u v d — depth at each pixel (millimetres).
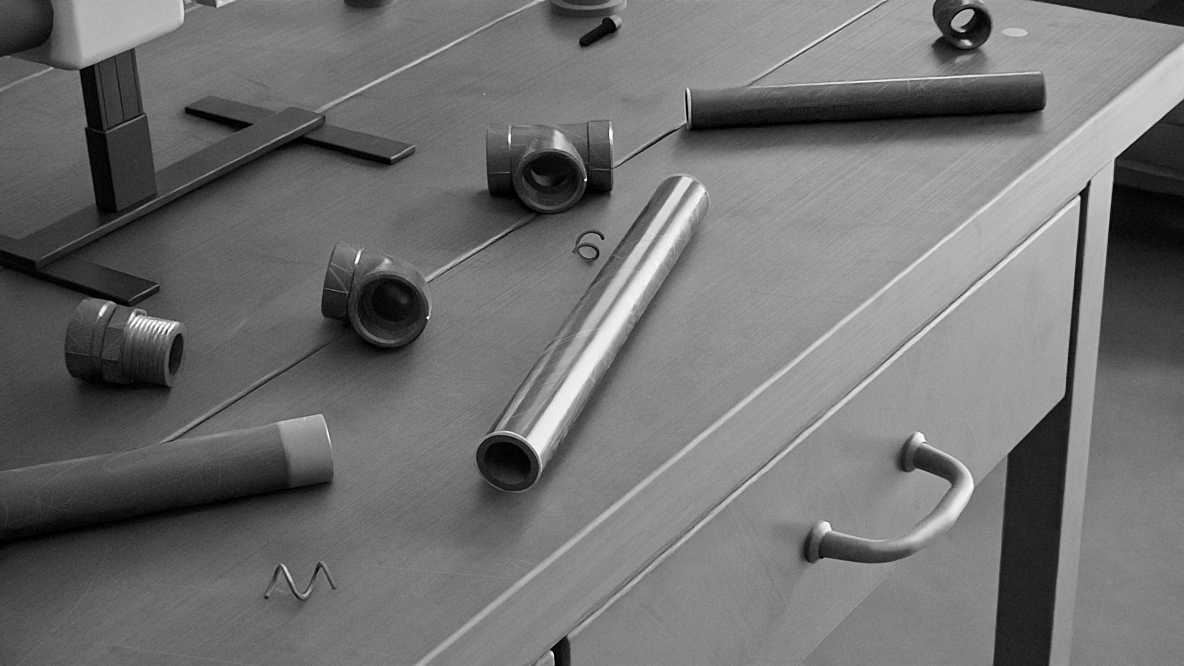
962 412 1134
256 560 771
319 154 1094
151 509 792
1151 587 2248
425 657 716
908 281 958
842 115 1098
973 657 2156
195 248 1002
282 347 912
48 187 1072
